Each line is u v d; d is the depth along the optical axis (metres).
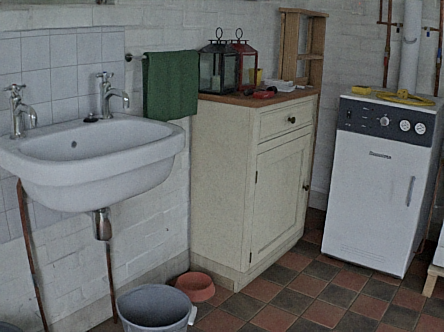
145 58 1.380
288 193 1.980
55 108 1.217
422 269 1.986
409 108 1.659
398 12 2.110
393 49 2.186
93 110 1.339
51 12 1.133
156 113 1.463
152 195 1.676
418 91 2.156
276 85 1.884
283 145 1.811
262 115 1.614
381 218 1.846
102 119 1.282
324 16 2.282
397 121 1.705
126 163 0.967
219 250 1.824
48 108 1.196
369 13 2.218
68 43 1.200
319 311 1.695
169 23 1.544
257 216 1.754
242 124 1.601
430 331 1.504
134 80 1.470
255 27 2.022
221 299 1.776
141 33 1.442
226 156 1.682
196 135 1.752
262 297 1.796
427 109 1.613
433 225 2.259
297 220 2.127
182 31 1.612
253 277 1.925
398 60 2.185
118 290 1.619
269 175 1.780
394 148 1.740
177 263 1.913
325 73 2.476
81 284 1.455
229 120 1.633
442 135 2.005
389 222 1.825
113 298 1.535
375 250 1.896
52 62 1.170
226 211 1.748
